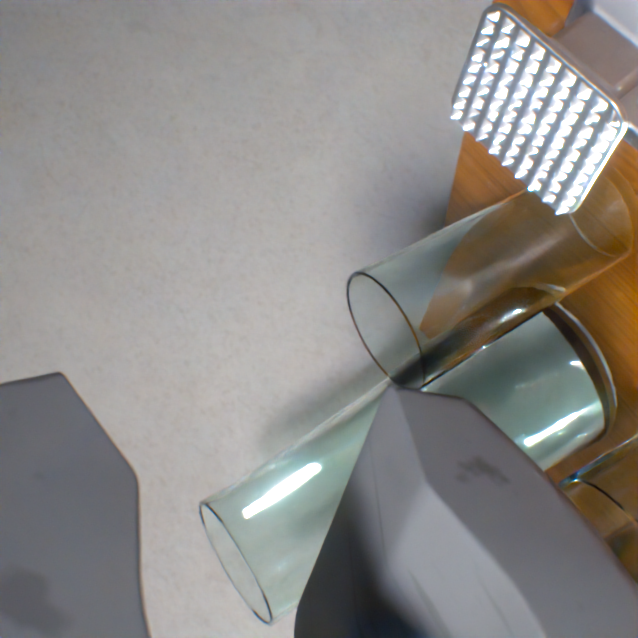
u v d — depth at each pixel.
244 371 0.762
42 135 0.874
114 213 0.834
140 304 0.789
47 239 0.817
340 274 0.811
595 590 0.128
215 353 0.769
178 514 0.702
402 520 0.145
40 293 0.791
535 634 0.121
